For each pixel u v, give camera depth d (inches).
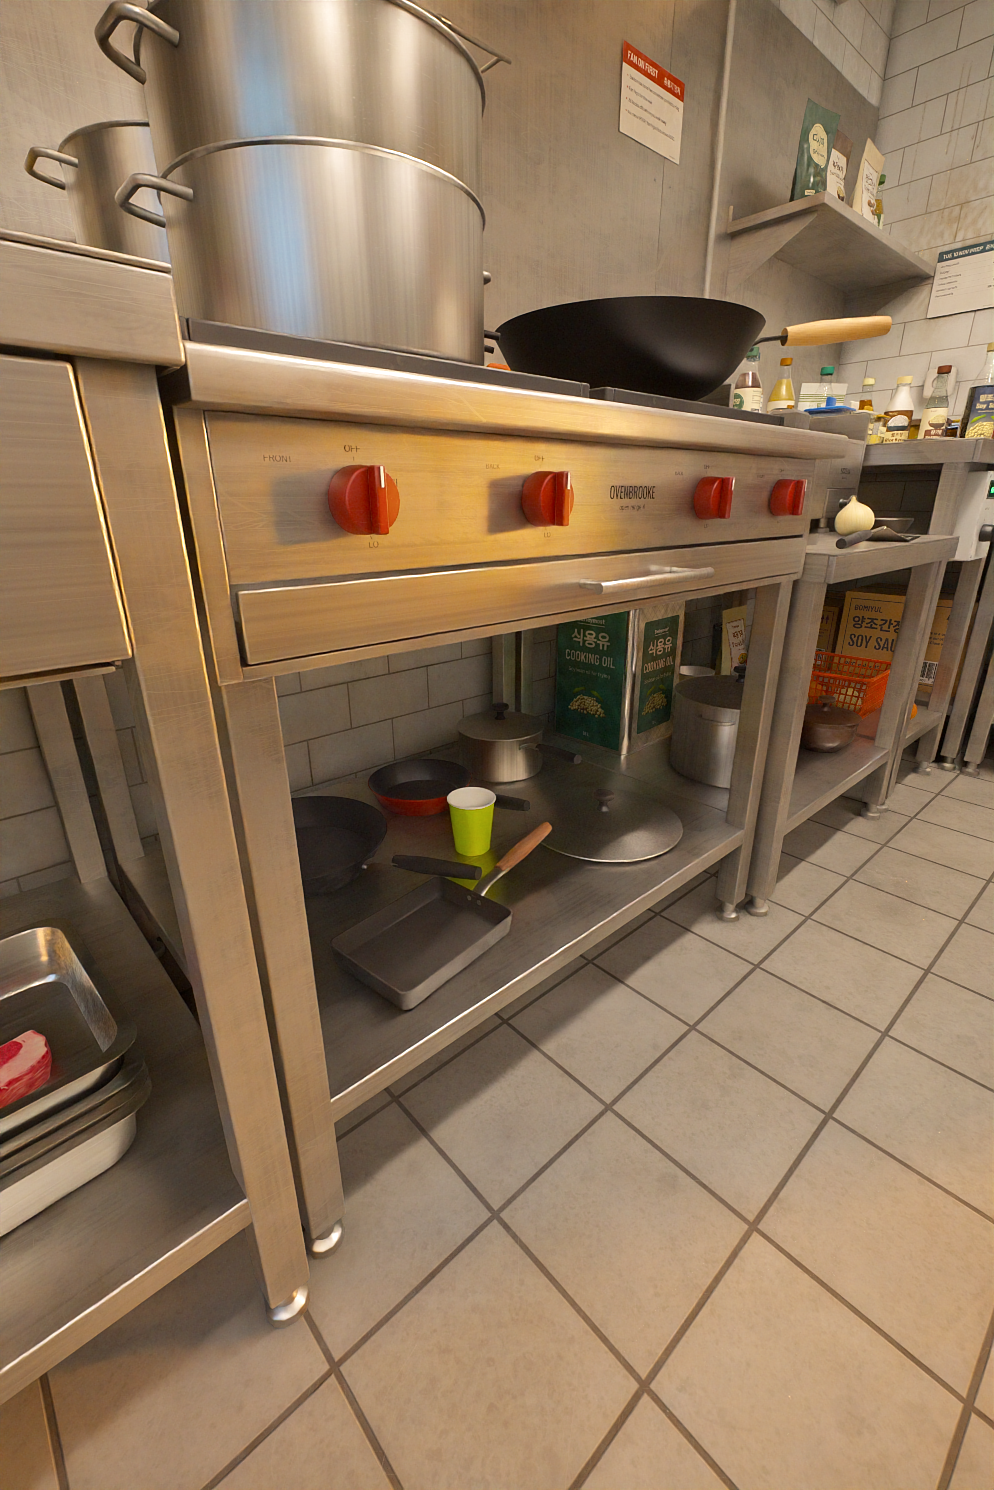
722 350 30.75
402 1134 31.75
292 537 17.43
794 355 83.33
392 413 16.99
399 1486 20.43
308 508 17.52
